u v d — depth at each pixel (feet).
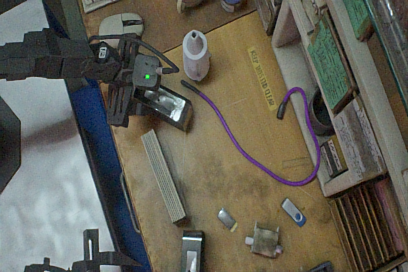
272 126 3.491
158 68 2.782
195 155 3.462
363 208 3.290
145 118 3.507
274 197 3.411
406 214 1.993
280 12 3.059
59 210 3.418
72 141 3.497
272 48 3.556
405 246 2.508
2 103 3.516
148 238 3.371
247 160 3.453
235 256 3.348
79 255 3.367
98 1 3.614
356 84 2.240
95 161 5.272
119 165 5.462
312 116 3.151
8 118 3.498
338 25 2.124
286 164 3.447
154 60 2.799
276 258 3.343
